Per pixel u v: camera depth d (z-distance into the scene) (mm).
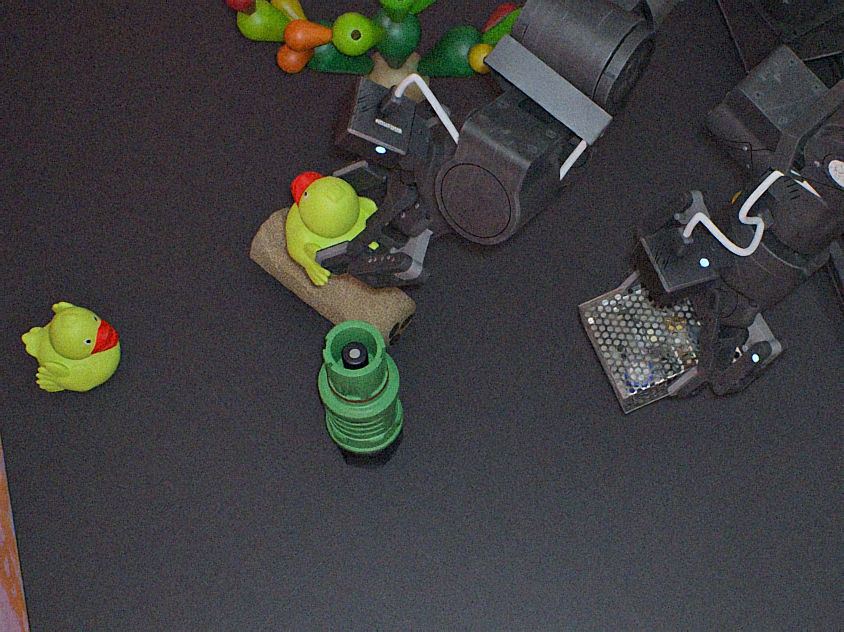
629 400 1026
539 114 833
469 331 1229
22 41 1321
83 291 1223
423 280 928
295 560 1139
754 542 1168
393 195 937
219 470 1165
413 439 1186
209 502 1154
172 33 1335
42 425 1172
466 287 1246
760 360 951
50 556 1128
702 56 1360
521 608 1134
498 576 1143
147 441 1172
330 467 1172
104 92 1304
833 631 1142
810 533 1174
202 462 1167
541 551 1154
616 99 822
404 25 1165
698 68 1355
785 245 922
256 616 1119
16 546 1127
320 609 1124
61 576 1122
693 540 1165
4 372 1189
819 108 850
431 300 1239
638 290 1056
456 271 1252
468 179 811
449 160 812
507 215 811
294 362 1208
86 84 1307
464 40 1192
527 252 1264
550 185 833
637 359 1029
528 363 1220
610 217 1283
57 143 1280
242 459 1170
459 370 1214
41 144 1279
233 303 1227
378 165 982
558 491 1175
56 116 1291
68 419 1175
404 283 939
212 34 1337
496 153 791
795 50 1325
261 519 1151
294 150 1292
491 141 791
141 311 1218
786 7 1311
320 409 1192
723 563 1159
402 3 1116
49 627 1106
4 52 1315
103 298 1221
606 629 1131
